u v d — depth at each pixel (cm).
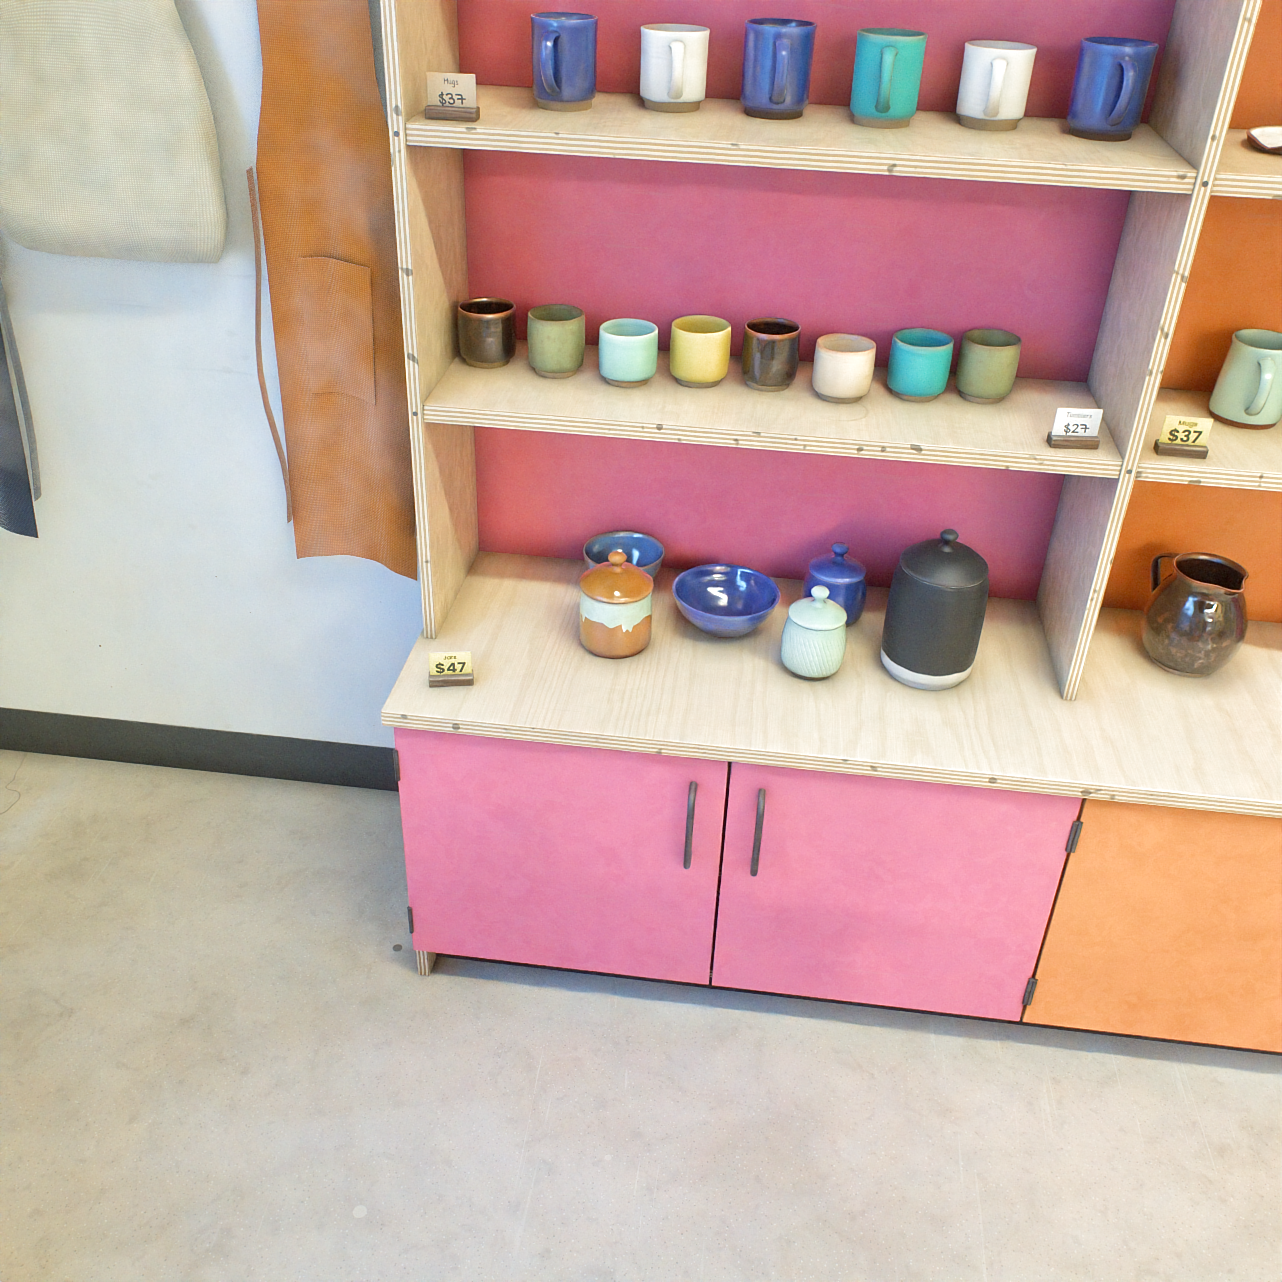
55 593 219.5
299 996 193.1
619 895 180.4
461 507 189.1
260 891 211.4
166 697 228.9
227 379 193.8
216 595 215.6
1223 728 169.7
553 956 188.7
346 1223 162.4
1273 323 169.7
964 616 167.9
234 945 201.2
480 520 200.6
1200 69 139.5
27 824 223.2
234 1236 160.5
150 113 166.3
